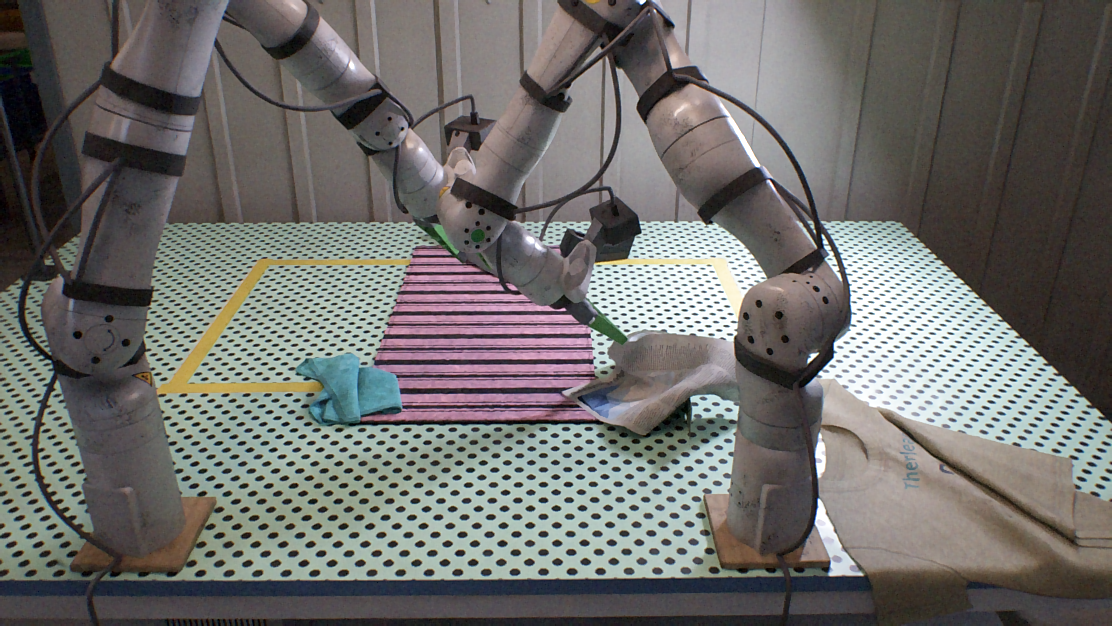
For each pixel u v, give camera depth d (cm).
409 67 205.2
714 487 115.4
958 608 101.5
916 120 208.9
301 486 115.2
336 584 100.0
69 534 106.3
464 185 108.3
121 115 83.9
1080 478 117.0
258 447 123.2
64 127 211.4
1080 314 230.3
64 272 85.7
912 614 101.8
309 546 104.7
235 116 210.7
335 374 137.5
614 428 127.9
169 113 85.3
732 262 184.5
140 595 100.3
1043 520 107.8
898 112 208.1
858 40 200.4
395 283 174.3
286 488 114.8
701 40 201.0
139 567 100.1
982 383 139.7
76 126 212.2
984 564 101.6
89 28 202.1
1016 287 227.2
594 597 102.7
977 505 109.4
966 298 168.7
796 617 159.6
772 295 90.2
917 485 115.0
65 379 95.3
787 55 202.8
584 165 214.8
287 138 212.7
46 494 95.0
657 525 108.5
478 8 199.3
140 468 97.8
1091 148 211.1
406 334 153.6
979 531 106.8
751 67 204.1
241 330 155.7
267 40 95.8
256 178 217.3
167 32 82.6
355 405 129.9
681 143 96.2
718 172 94.8
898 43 201.3
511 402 133.5
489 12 199.6
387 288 172.1
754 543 102.7
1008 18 198.5
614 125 209.7
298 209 219.9
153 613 102.9
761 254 98.5
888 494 113.7
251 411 131.7
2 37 934.9
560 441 124.9
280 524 108.3
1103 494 113.9
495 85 206.7
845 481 116.2
